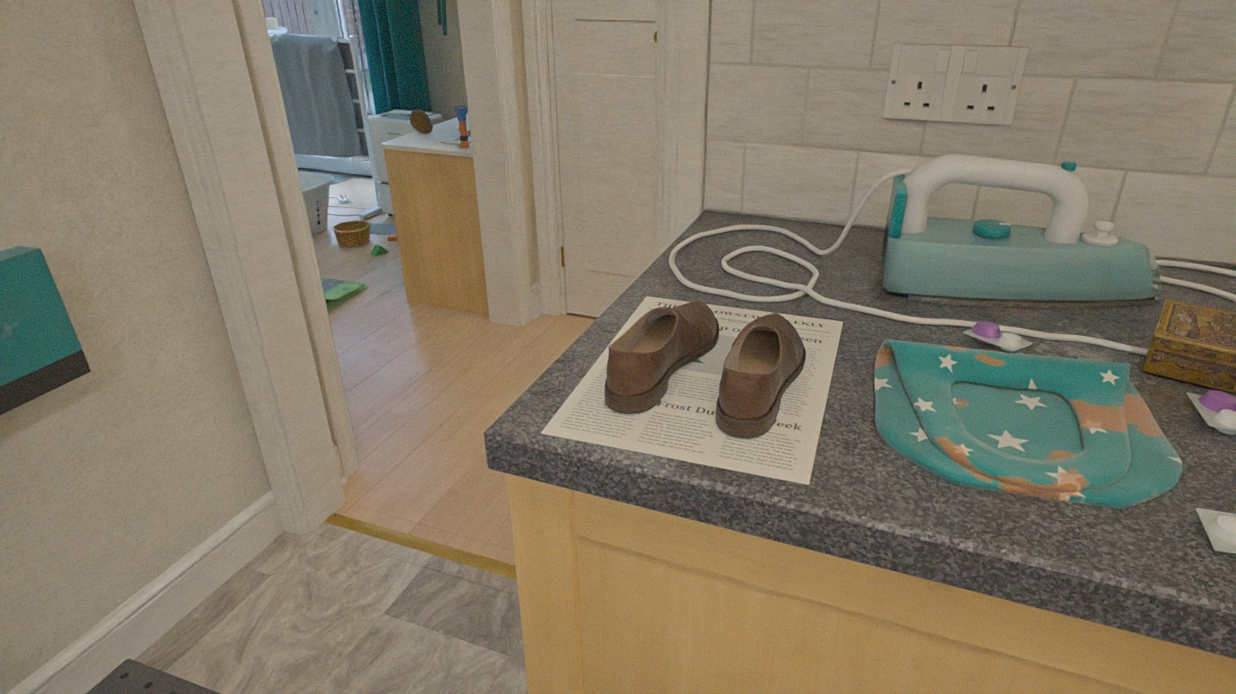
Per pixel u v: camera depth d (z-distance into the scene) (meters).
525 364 2.597
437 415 2.321
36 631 1.369
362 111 3.843
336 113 3.878
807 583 0.588
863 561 0.535
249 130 1.507
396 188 2.842
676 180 1.108
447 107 4.150
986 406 0.636
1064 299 0.811
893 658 0.595
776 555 0.587
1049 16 0.870
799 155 1.038
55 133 1.260
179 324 1.526
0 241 1.213
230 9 1.427
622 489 0.590
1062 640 0.527
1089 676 0.531
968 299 0.820
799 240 0.995
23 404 1.283
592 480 0.597
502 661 1.527
